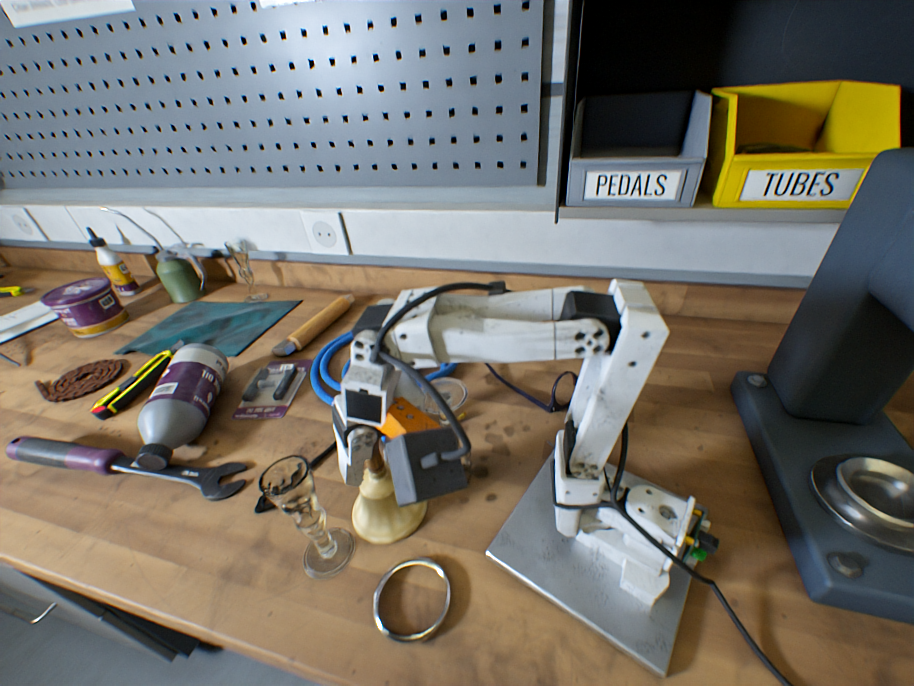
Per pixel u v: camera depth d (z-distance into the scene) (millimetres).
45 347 757
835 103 461
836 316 375
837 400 410
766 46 465
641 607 322
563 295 249
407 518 398
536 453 470
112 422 568
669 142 532
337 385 582
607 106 529
